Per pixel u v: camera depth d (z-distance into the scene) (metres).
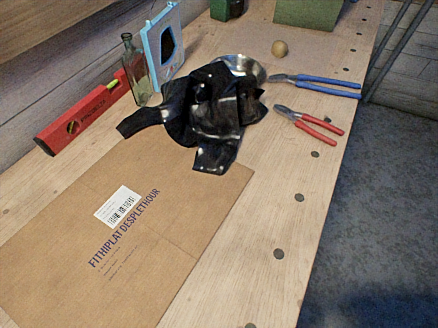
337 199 1.445
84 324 0.336
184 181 0.472
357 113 1.881
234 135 0.520
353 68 0.696
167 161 0.501
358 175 1.544
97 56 0.591
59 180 0.482
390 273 1.201
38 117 0.520
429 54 1.554
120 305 0.349
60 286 0.364
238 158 0.509
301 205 0.443
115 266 0.380
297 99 0.619
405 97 1.808
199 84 0.546
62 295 0.357
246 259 0.389
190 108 0.532
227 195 0.452
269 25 0.855
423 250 1.265
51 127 0.497
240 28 0.845
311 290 1.161
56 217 0.430
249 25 0.857
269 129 0.557
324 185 0.468
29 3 0.408
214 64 0.646
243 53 0.749
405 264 1.225
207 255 0.393
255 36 0.811
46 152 0.508
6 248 0.399
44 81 0.501
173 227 0.417
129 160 0.504
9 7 0.387
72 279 0.370
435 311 1.105
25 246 0.401
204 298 0.357
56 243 0.403
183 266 0.379
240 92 0.585
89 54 0.569
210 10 0.870
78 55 0.546
